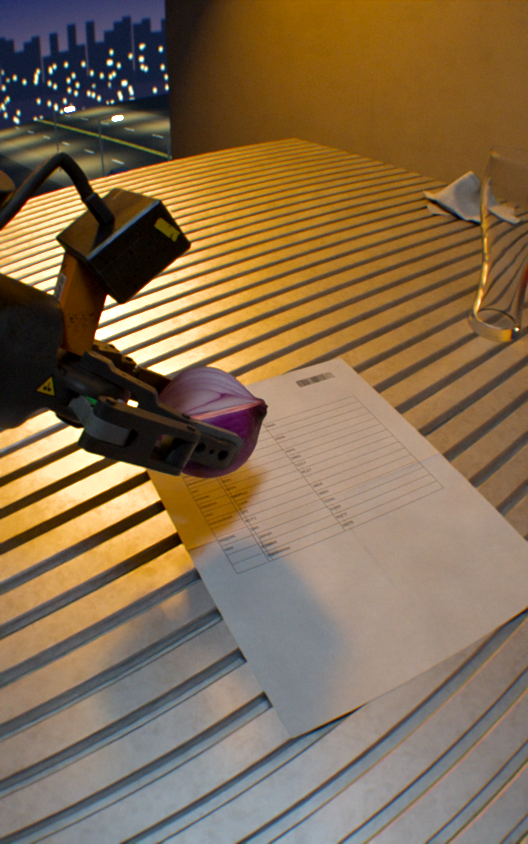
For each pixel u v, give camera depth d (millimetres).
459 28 1174
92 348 328
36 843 222
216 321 616
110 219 275
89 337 300
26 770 258
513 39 1075
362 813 242
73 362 302
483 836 222
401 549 382
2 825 227
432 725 281
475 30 1142
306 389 522
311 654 322
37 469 456
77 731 280
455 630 329
